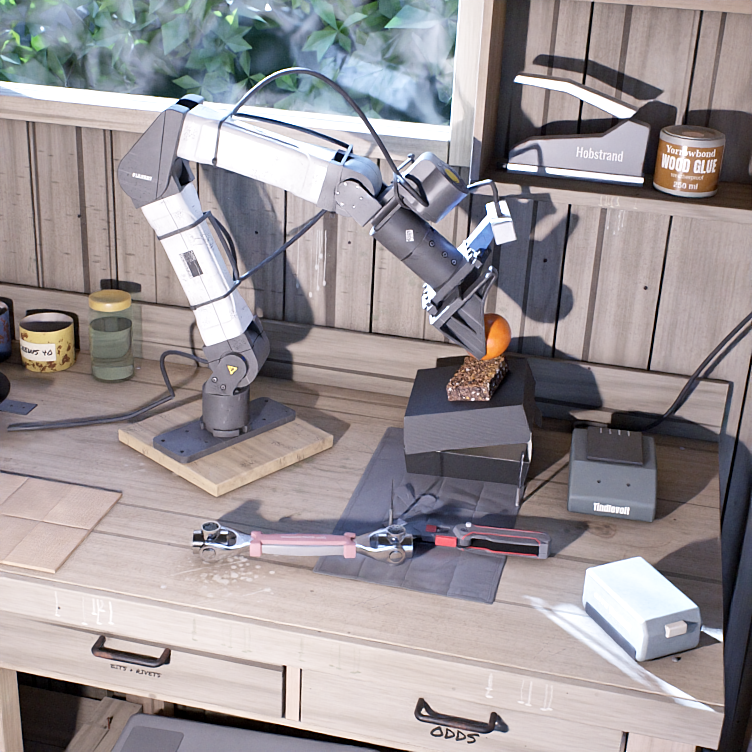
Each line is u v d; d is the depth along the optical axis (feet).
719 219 4.930
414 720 4.464
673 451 5.603
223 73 7.373
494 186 4.823
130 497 5.015
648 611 4.152
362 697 4.481
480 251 4.908
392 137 5.529
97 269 6.196
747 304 5.475
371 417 5.778
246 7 7.219
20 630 4.753
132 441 5.371
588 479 5.054
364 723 4.525
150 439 5.348
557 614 4.410
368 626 4.294
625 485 5.029
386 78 6.886
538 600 4.483
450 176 4.807
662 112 5.244
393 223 4.846
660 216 5.417
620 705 4.042
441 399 5.284
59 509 4.876
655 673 4.128
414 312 5.873
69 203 6.090
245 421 5.369
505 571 4.646
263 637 4.287
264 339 5.313
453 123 5.451
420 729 4.474
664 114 5.245
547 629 4.325
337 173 4.787
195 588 4.454
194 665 4.612
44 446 5.376
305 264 5.907
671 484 5.320
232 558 4.643
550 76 5.103
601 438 5.278
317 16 7.890
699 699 4.015
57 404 5.753
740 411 5.678
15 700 5.075
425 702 4.421
